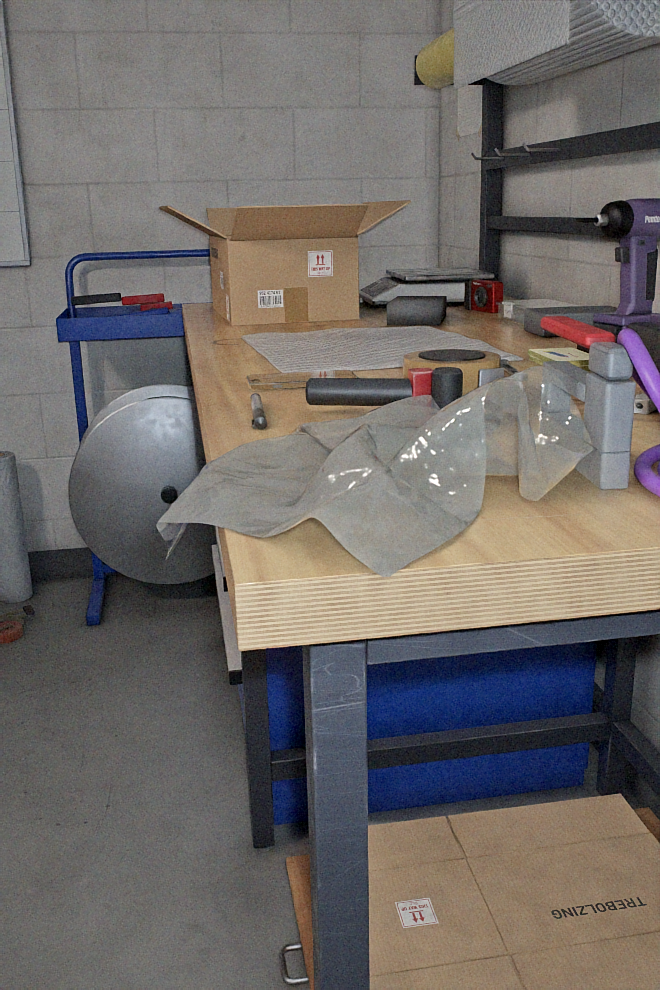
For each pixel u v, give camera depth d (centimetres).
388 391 97.9
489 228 225.7
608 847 138.4
